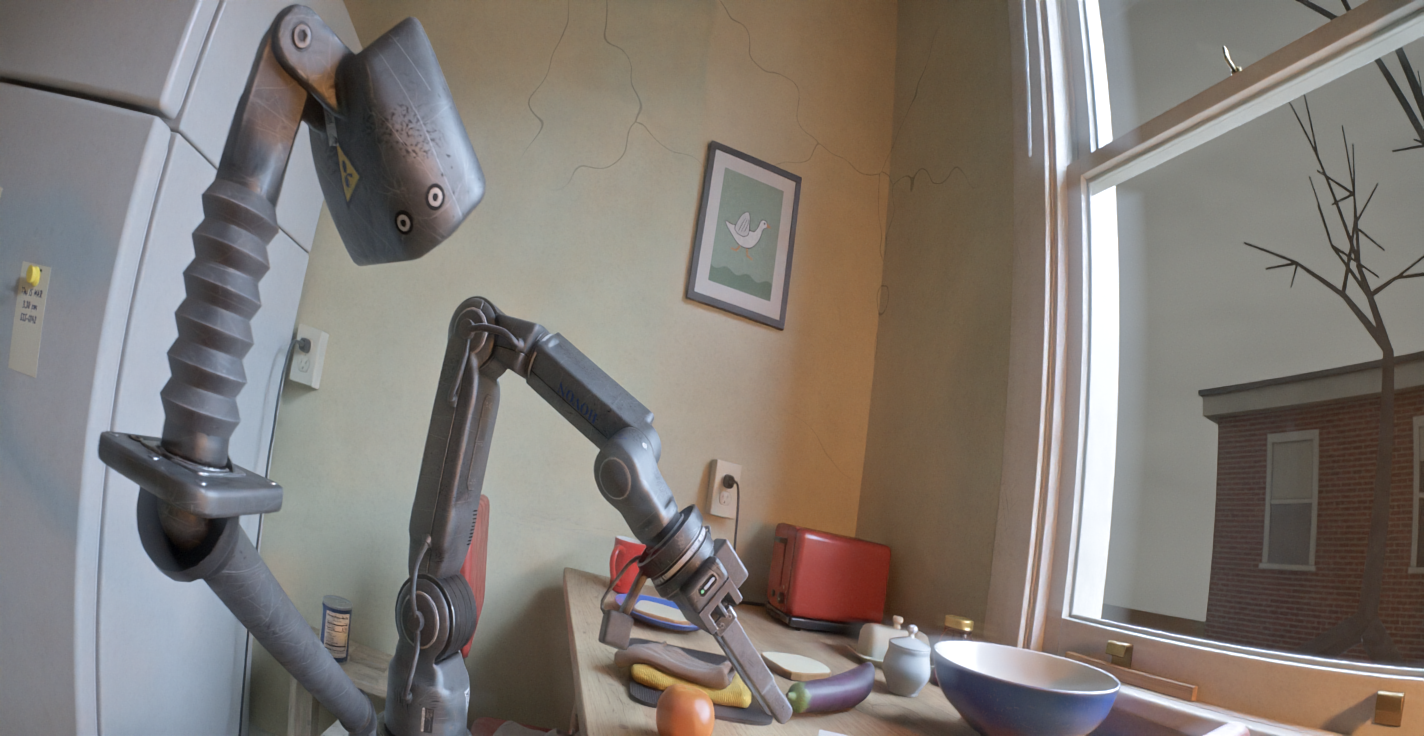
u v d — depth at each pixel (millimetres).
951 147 1485
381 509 1282
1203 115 753
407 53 189
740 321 1612
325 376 1265
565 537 1417
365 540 1261
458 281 1393
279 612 216
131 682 592
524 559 1381
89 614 492
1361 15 413
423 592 491
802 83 1752
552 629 1383
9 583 406
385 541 1277
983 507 1154
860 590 1335
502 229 1439
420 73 192
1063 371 1025
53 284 486
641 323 1528
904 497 1452
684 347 1557
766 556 1571
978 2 1420
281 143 169
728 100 1667
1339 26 457
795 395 1641
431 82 195
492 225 1432
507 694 1331
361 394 1292
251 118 158
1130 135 920
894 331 1645
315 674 269
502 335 519
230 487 146
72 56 503
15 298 450
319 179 220
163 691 693
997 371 1185
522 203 1460
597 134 1538
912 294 1581
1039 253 1081
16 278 452
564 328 1466
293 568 1191
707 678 691
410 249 204
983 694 616
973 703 630
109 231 532
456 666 521
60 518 467
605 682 682
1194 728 545
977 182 1351
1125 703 670
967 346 1304
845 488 1663
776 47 1737
